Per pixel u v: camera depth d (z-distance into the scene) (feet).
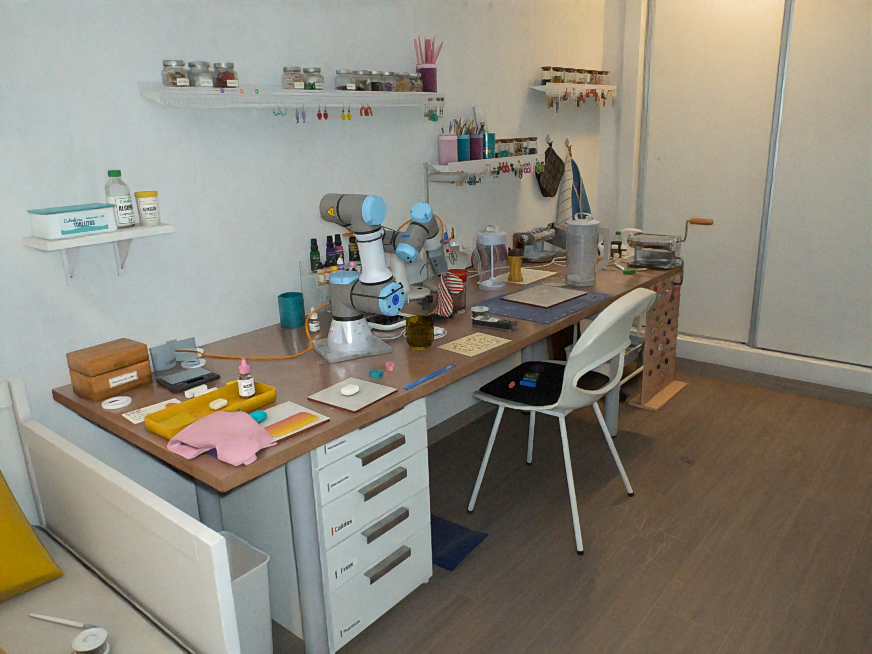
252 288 6.958
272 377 5.658
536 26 10.118
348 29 7.380
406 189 8.502
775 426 9.955
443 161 8.681
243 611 5.520
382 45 7.800
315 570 5.396
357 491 5.677
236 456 4.183
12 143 5.086
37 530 5.360
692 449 9.344
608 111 11.971
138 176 5.862
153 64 5.806
